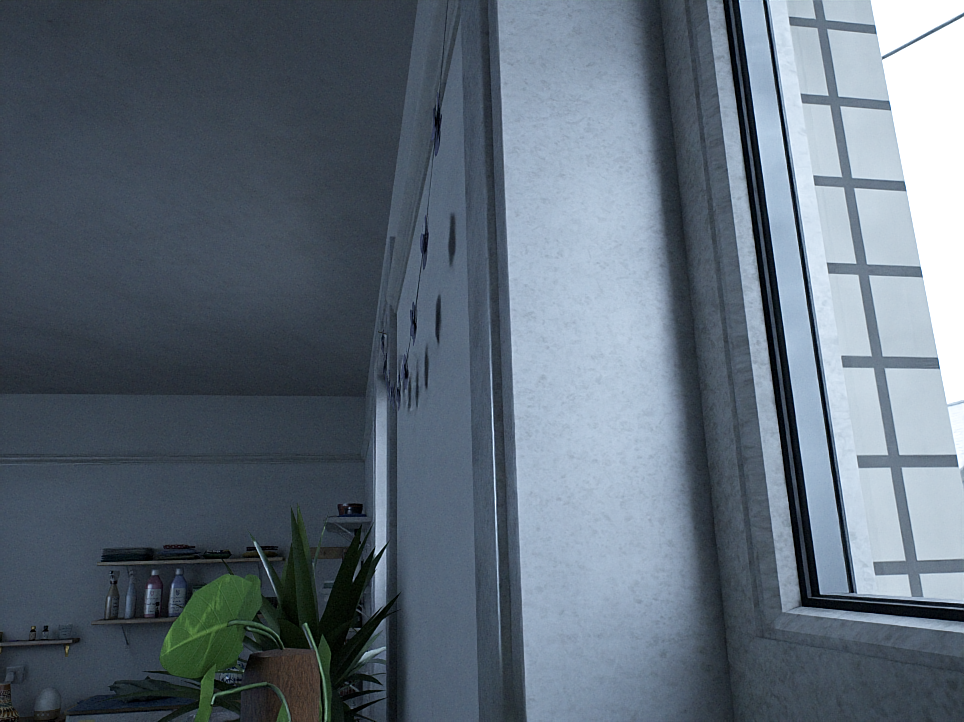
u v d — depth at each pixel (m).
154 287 2.889
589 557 0.497
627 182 0.575
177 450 4.619
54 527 4.394
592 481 0.510
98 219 2.314
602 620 0.488
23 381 4.258
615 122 0.587
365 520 3.441
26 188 2.115
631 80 0.599
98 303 3.045
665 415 0.531
